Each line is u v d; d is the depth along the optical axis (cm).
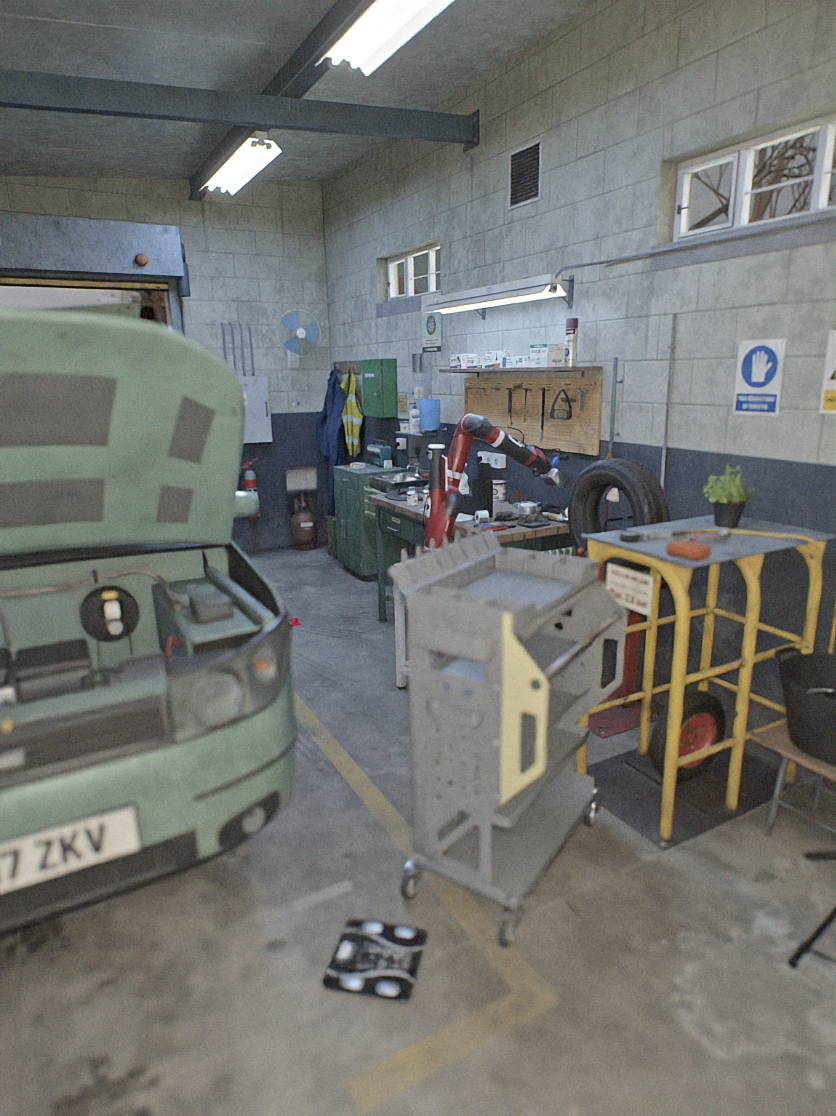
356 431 628.0
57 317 173.6
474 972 200.6
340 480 572.0
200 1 299.0
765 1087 167.2
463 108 435.9
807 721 230.7
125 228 541.4
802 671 254.5
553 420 397.5
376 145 538.1
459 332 474.8
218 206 603.3
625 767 301.0
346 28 301.0
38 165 510.7
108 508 239.4
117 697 172.7
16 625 252.6
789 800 277.1
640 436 345.5
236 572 283.0
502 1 323.8
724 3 276.2
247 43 343.1
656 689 305.1
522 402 420.2
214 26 322.6
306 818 271.2
